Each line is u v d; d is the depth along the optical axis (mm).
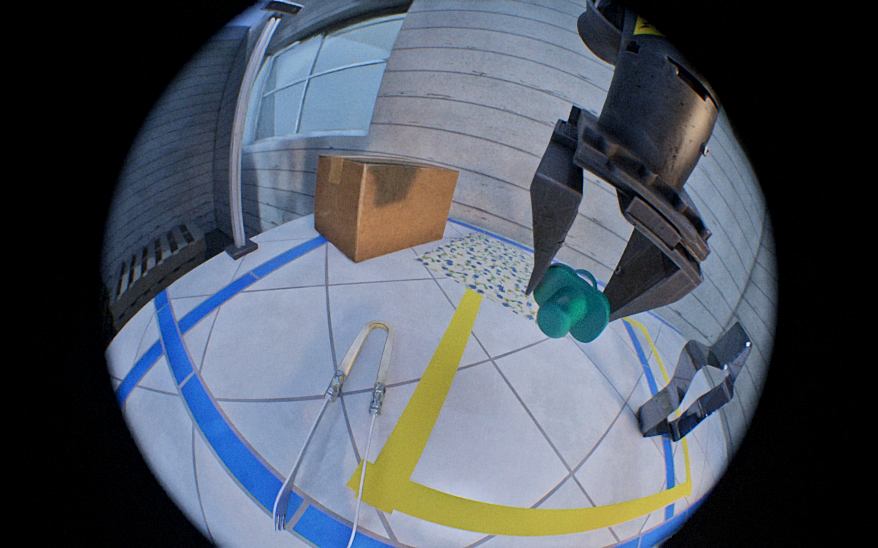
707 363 86
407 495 112
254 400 131
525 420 188
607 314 96
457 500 114
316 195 385
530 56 414
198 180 1179
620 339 353
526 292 128
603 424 184
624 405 209
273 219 1255
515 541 77
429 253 447
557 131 85
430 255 440
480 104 601
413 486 120
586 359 283
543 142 603
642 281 78
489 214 812
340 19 431
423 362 229
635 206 53
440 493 118
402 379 206
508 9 270
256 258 298
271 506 62
